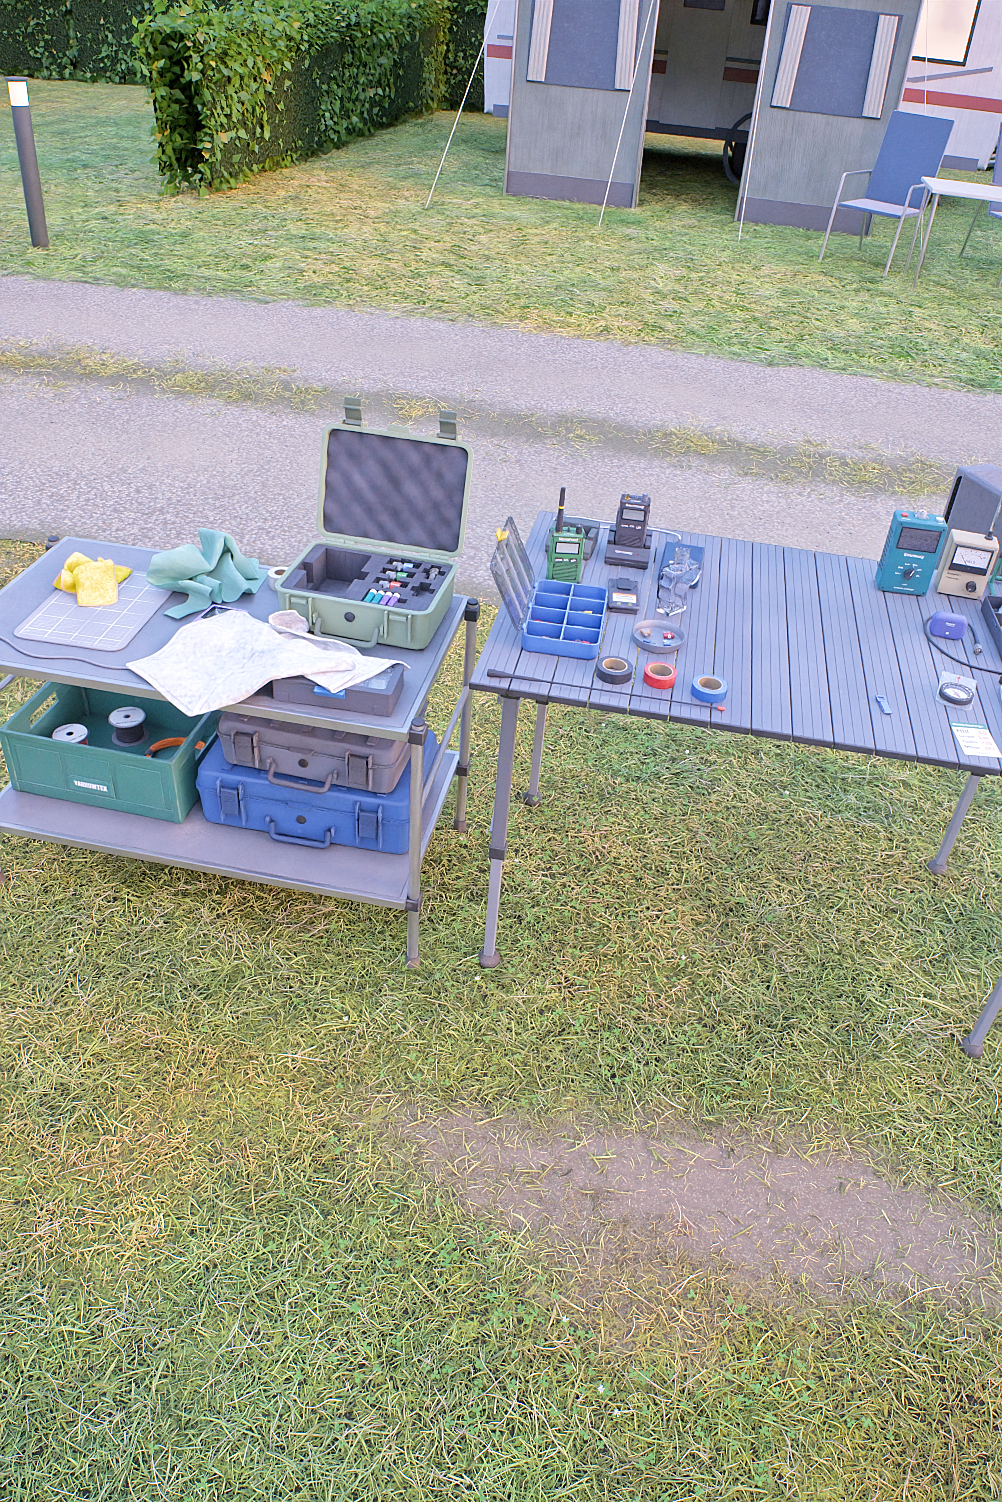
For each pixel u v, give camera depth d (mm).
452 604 2182
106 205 8098
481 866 2437
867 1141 1926
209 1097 1908
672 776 2766
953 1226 1795
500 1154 1857
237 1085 1933
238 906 2291
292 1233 1715
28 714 2221
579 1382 1550
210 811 2171
